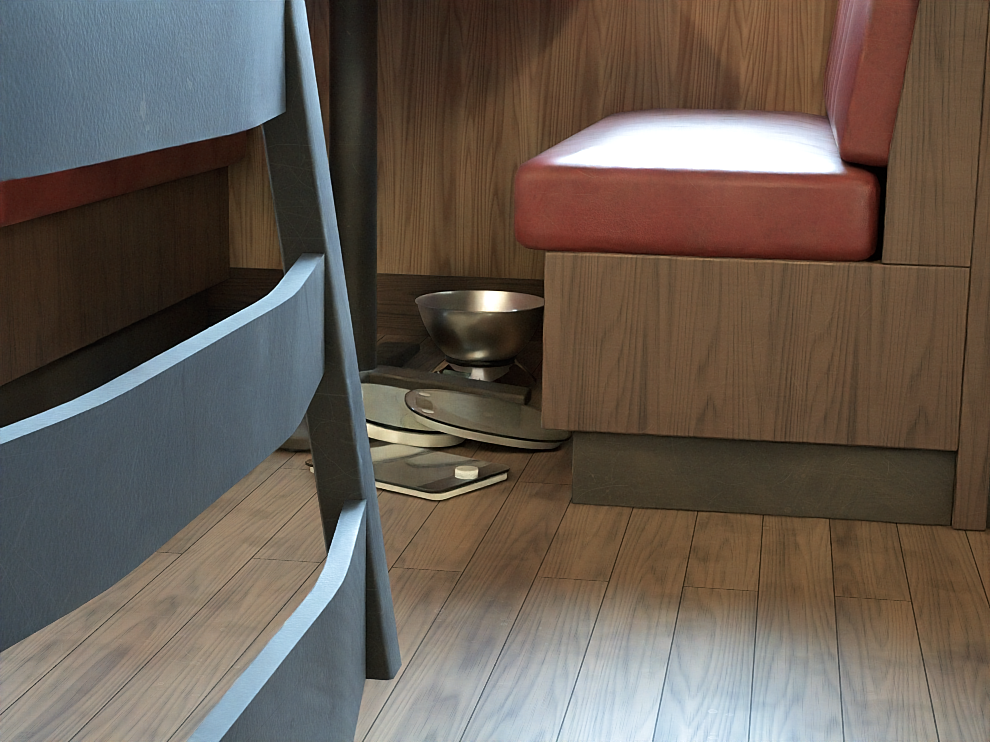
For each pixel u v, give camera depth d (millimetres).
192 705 1652
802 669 1767
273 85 616
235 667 1747
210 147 3233
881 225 2598
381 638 684
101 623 1865
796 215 2203
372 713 1640
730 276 2235
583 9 3340
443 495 2342
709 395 2268
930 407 2227
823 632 1873
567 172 2242
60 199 2578
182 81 494
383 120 3442
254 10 566
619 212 2237
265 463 2522
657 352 2268
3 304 2511
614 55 3348
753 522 2271
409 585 2003
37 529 387
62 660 1758
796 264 2219
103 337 2996
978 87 2143
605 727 1617
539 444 2600
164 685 1699
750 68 3313
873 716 1652
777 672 1758
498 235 3449
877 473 2270
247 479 2436
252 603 1934
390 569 2058
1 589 375
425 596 1966
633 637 1849
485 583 2014
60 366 2822
